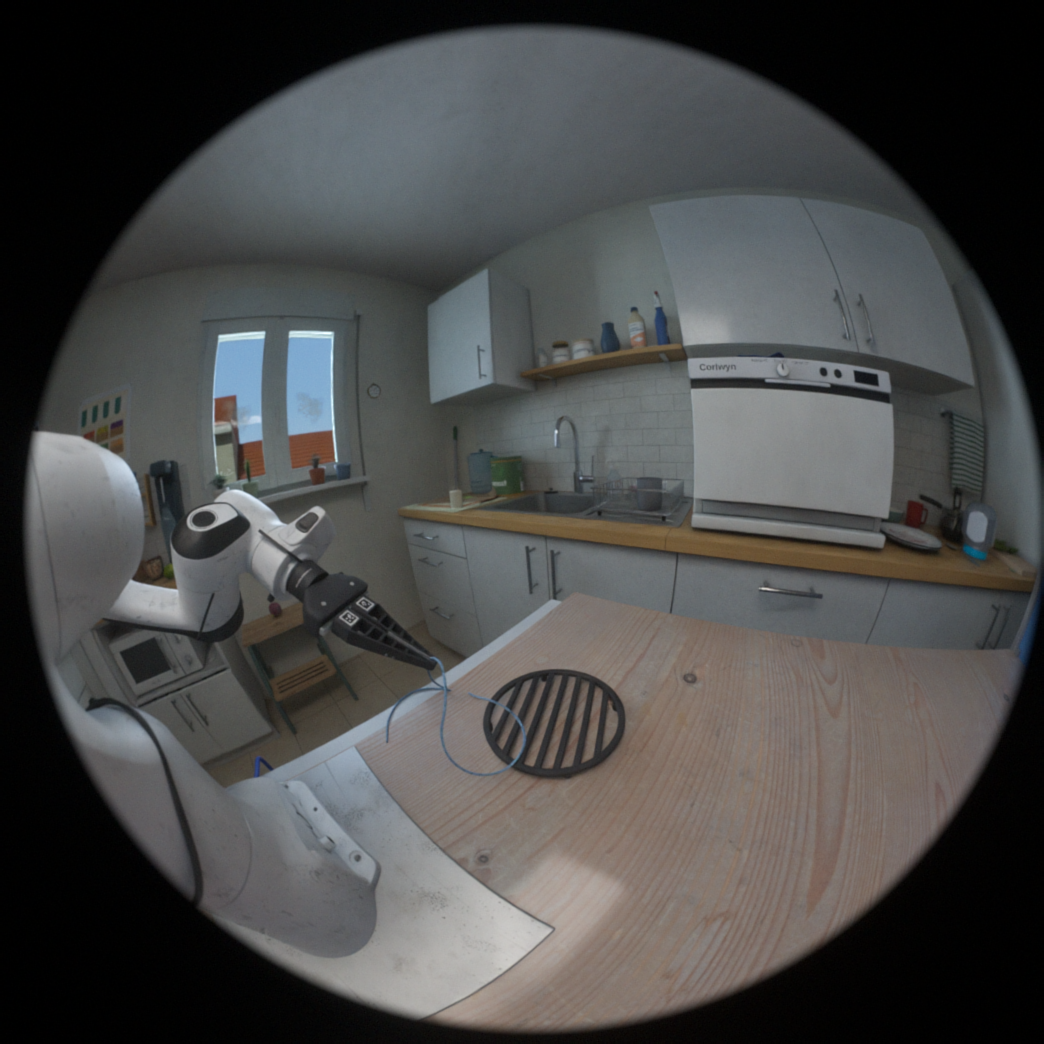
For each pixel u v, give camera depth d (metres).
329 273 0.991
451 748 0.279
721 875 0.082
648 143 0.339
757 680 0.312
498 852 0.150
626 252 0.918
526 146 0.429
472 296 1.108
